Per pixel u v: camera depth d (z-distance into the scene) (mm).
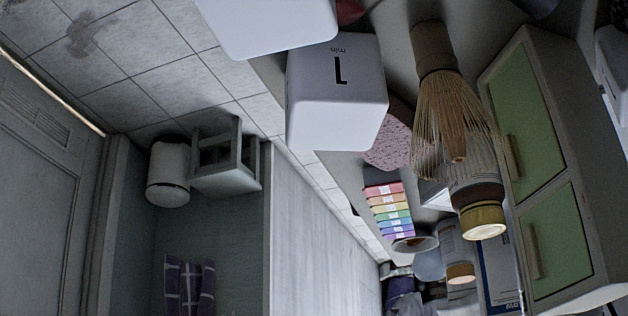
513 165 331
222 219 2040
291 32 255
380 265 3897
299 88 312
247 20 245
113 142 2012
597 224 252
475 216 414
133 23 1463
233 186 1959
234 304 1832
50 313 1503
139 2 1387
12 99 1524
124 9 1405
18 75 1564
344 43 337
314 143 356
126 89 1763
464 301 1304
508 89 357
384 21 339
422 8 328
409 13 332
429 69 318
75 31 1464
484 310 674
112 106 1852
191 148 1985
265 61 374
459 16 335
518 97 343
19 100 1558
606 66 332
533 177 318
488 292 683
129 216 1978
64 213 1711
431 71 315
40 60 1565
